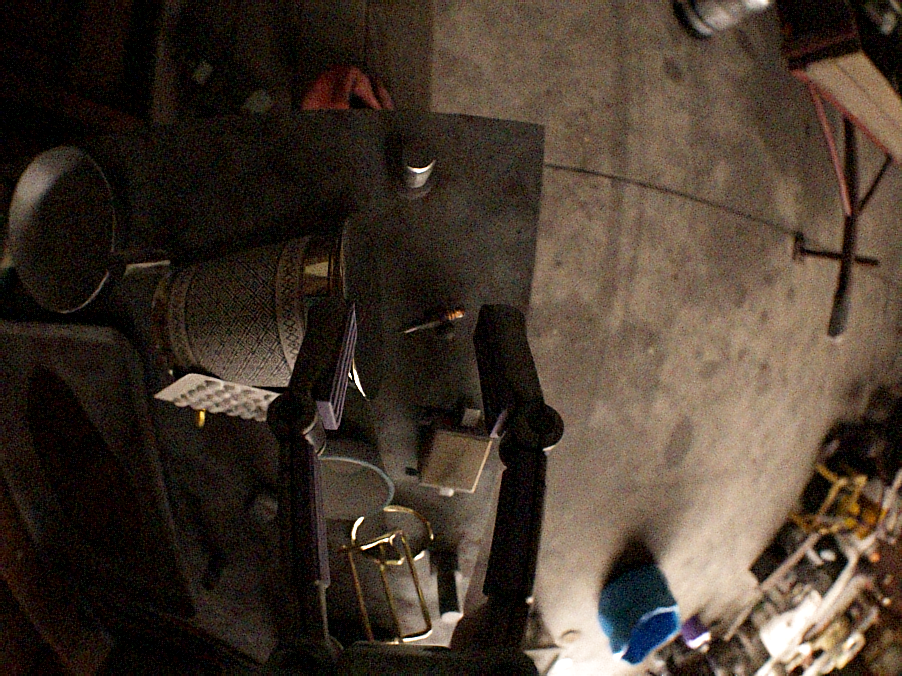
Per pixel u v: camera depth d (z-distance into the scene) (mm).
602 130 936
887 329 951
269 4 555
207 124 223
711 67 794
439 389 273
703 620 1665
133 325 273
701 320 1090
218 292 177
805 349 1069
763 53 712
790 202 896
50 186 233
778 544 1441
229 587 364
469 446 253
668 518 1369
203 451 305
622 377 1179
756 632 1557
